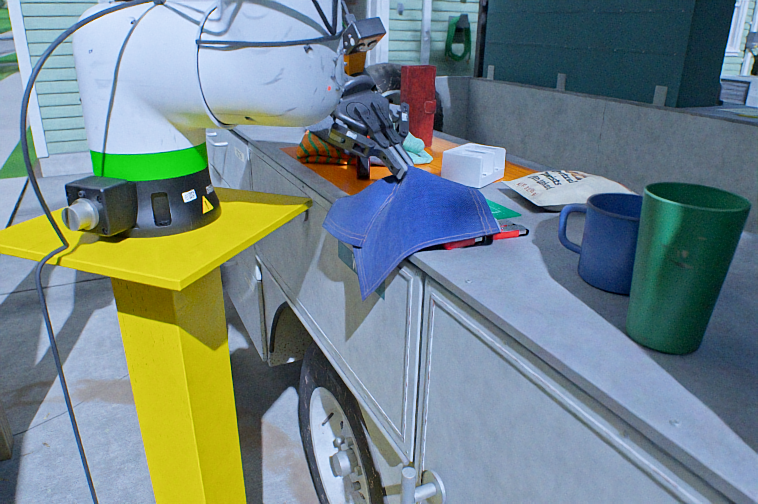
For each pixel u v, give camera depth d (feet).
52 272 9.339
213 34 1.749
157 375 2.382
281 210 2.362
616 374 1.327
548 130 8.273
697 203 1.442
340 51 1.824
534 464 1.571
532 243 2.142
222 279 6.492
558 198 2.458
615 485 1.292
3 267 9.489
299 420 5.949
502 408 1.676
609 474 1.305
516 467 1.654
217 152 5.484
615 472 1.286
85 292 8.665
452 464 2.023
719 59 6.433
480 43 9.422
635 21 6.655
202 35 1.756
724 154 5.878
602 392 1.271
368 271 2.221
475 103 9.802
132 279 1.767
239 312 5.761
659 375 1.324
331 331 3.067
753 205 5.677
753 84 23.875
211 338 2.472
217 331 2.510
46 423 5.769
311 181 2.945
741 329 1.536
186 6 1.810
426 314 2.027
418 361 2.171
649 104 6.633
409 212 2.121
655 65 6.513
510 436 1.659
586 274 1.796
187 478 2.583
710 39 6.239
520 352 1.553
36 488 4.932
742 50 26.816
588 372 1.334
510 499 1.709
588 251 1.774
